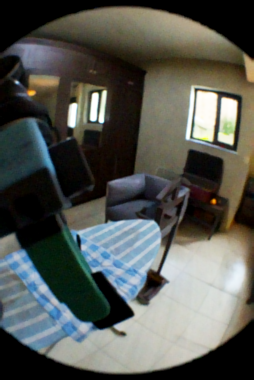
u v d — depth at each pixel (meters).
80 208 2.658
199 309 1.109
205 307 1.119
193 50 1.696
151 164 3.232
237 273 1.477
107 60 2.029
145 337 0.883
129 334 0.910
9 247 1.558
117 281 0.489
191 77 2.192
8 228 0.076
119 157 3.118
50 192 0.068
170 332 0.914
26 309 0.314
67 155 0.102
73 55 1.615
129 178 2.011
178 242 2.086
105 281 0.109
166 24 1.135
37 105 0.094
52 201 0.068
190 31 1.152
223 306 1.081
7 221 0.078
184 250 1.938
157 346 0.790
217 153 2.316
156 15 0.964
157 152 3.079
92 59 1.848
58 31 1.324
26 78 0.115
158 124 2.911
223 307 1.069
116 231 0.749
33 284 0.409
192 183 2.471
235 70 1.602
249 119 1.676
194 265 1.683
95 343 0.798
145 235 0.741
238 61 1.412
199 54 1.769
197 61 1.987
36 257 0.086
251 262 1.610
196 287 1.376
